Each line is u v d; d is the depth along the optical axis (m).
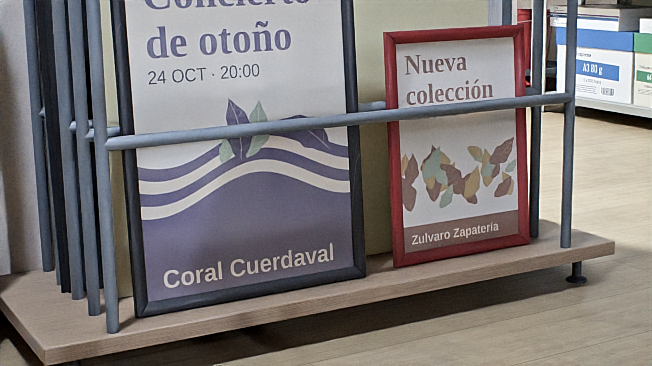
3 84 2.031
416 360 1.850
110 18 1.865
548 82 5.338
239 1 1.848
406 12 2.156
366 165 2.148
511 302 2.146
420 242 2.109
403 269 2.071
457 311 2.098
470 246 2.161
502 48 2.157
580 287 2.232
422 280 2.017
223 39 1.841
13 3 2.014
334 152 1.970
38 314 1.844
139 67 1.774
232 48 1.851
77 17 1.726
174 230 1.835
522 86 2.181
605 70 4.361
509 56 2.167
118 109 1.765
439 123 2.101
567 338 1.940
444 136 2.110
